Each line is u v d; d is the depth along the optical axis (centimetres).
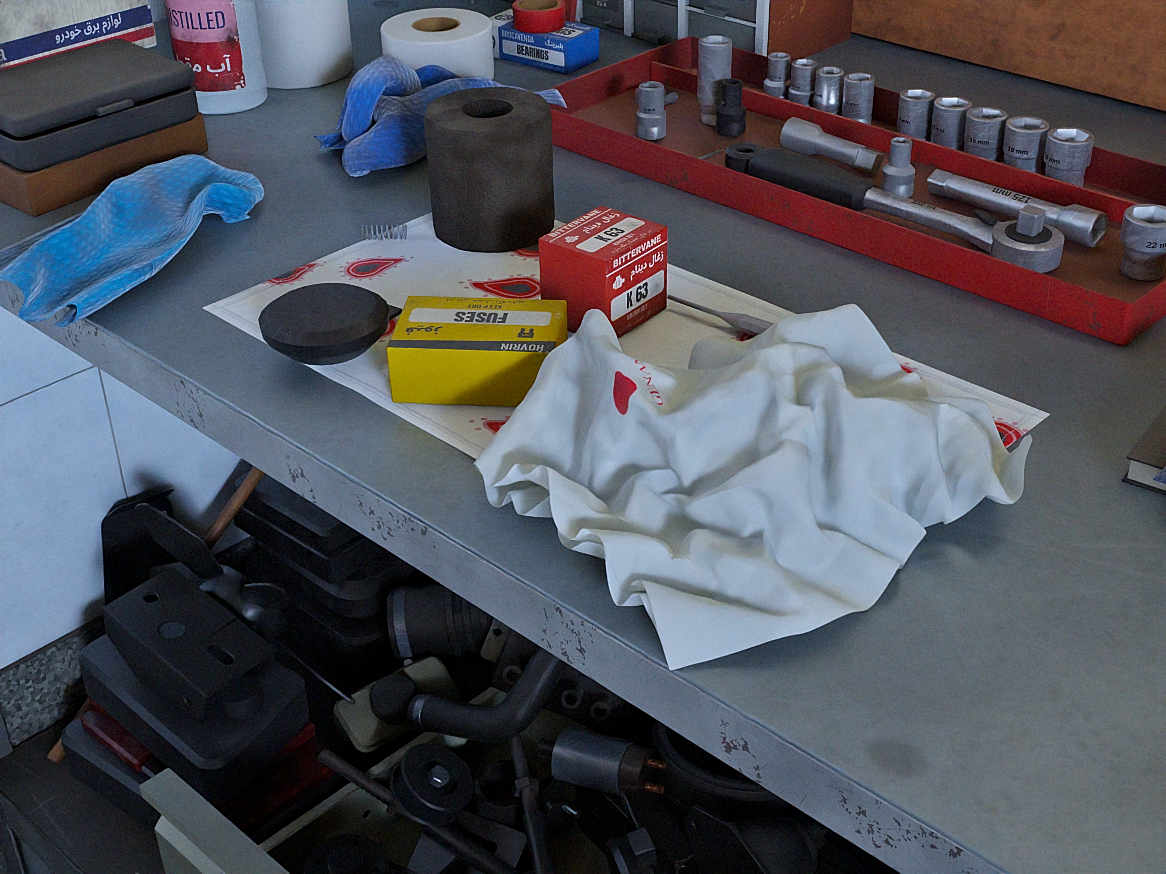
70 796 154.8
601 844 145.4
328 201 107.1
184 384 87.5
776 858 127.7
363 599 161.1
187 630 142.2
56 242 95.1
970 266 92.7
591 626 68.6
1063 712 62.8
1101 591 69.3
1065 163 103.0
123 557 161.9
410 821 149.7
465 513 75.4
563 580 70.8
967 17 125.0
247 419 83.9
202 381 86.7
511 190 97.3
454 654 158.0
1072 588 69.5
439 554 75.3
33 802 154.2
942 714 62.9
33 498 152.7
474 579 73.9
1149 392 83.6
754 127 116.6
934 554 71.9
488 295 94.5
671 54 125.7
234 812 140.0
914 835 58.8
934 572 70.7
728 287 94.8
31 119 102.9
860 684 64.5
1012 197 100.3
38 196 105.4
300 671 169.9
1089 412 82.0
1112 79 118.4
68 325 92.4
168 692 141.8
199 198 101.8
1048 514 74.3
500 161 96.0
